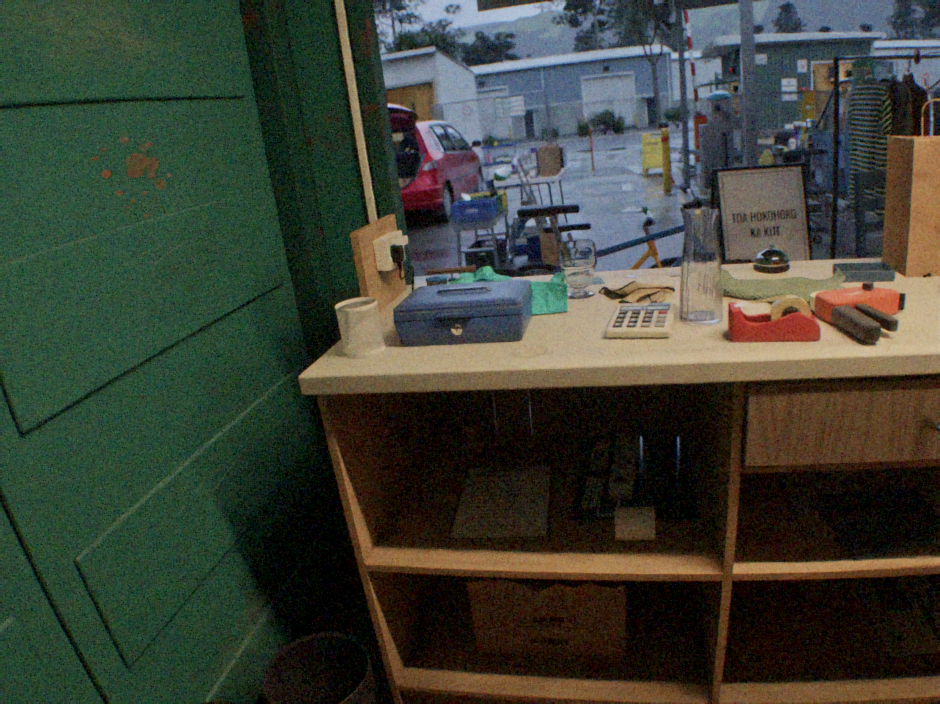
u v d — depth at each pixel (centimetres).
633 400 168.2
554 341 116.3
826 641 137.6
